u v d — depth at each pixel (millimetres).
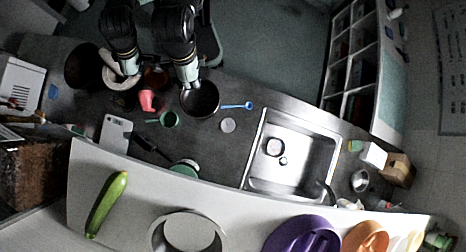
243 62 1691
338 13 1624
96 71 624
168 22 203
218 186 318
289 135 1000
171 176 300
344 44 1575
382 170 888
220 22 1644
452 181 539
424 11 781
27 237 173
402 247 383
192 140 764
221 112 776
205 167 775
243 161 796
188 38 240
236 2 1656
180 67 327
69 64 611
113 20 214
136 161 295
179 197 303
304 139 1014
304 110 828
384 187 941
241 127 790
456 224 435
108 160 283
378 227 325
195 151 767
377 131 942
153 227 249
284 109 813
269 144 981
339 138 860
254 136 795
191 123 760
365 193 912
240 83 782
